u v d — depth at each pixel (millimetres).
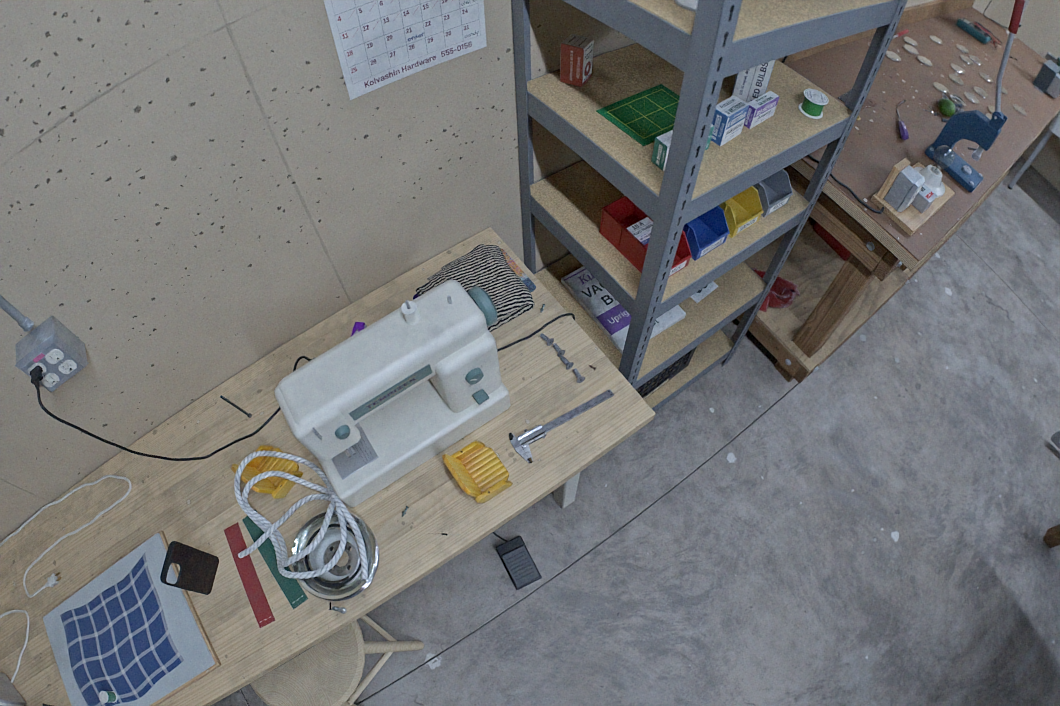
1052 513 1635
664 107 991
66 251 690
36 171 569
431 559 974
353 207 1045
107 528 988
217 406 1129
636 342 1226
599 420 1099
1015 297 2157
